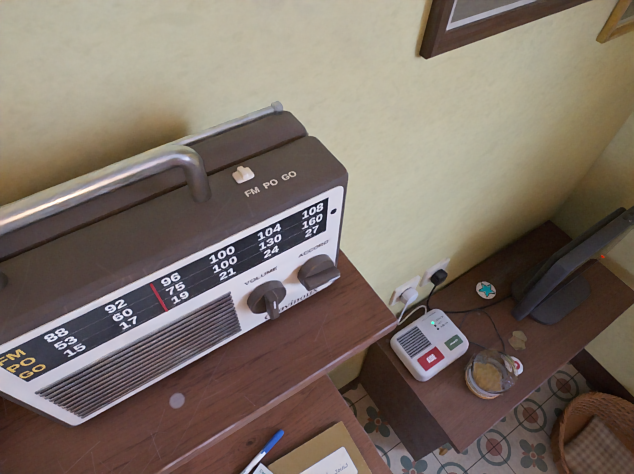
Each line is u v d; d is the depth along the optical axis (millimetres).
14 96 250
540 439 1477
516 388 1038
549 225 1359
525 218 1214
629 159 1125
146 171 204
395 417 1281
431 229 830
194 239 227
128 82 285
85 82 269
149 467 285
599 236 945
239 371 327
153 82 295
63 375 238
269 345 341
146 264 218
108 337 236
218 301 277
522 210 1129
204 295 262
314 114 411
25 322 196
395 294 984
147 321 247
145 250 221
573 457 1395
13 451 288
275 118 290
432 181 674
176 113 324
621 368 1442
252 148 272
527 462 1431
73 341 221
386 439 1470
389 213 668
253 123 287
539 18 487
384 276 871
